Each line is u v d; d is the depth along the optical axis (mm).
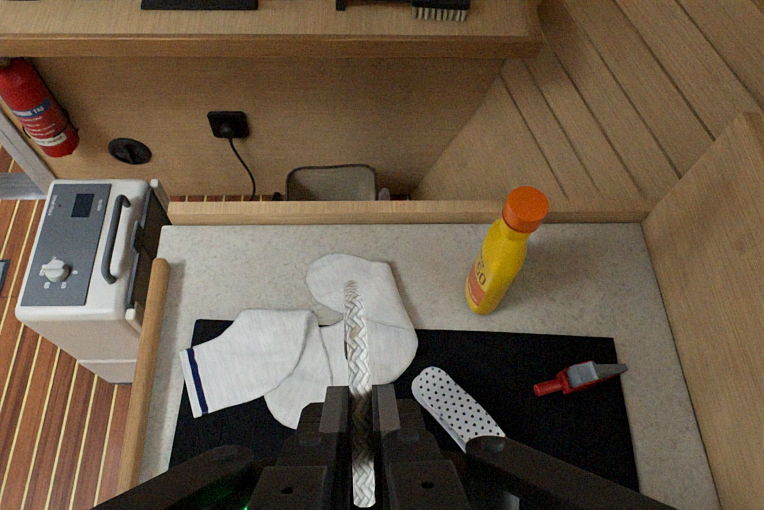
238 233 597
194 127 1284
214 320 547
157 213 1050
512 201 430
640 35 822
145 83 1156
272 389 514
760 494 442
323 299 563
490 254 480
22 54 774
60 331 947
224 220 597
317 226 604
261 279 573
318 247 593
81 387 1282
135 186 1010
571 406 520
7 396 1267
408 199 1552
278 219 598
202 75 1141
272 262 583
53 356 1313
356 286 196
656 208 591
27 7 803
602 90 900
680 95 769
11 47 762
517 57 806
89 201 988
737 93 693
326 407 151
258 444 495
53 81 1143
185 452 489
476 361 537
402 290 573
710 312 504
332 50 785
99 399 1271
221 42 766
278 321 537
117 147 1336
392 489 101
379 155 1398
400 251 594
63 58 1090
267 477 102
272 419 505
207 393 512
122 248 951
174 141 1326
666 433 515
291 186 1300
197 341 537
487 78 1172
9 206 1498
